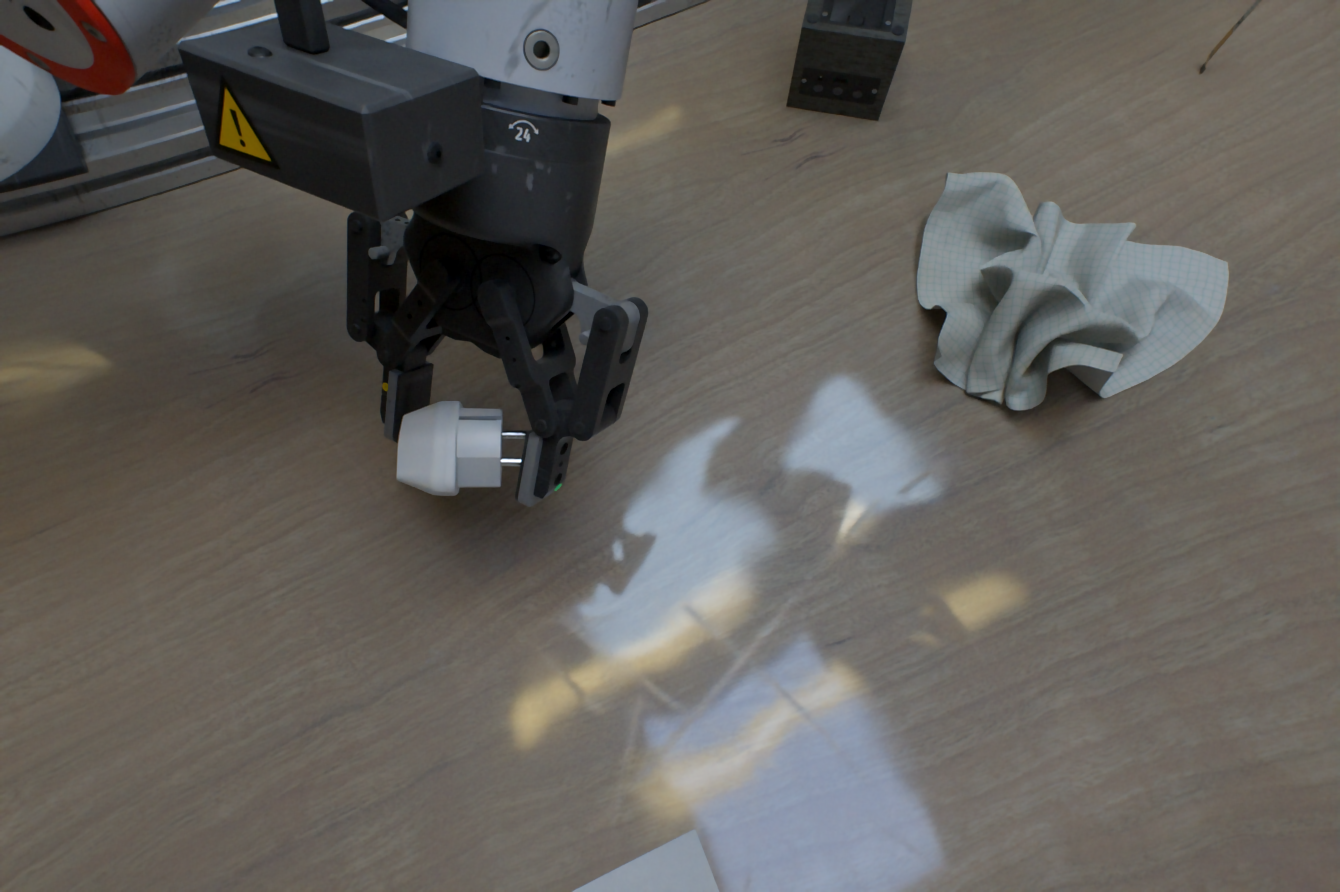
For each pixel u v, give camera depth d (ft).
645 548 1.520
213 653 1.452
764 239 1.820
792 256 1.799
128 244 1.821
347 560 1.518
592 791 1.351
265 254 1.810
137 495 1.577
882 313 1.734
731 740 1.381
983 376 1.617
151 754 1.389
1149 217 1.829
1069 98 1.978
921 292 1.748
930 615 1.466
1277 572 1.500
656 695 1.411
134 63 0.828
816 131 1.950
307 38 0.752
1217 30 2.047
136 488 1.583
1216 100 1.960
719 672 1.426
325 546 1.529
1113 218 1.829
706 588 1.488
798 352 1.696
